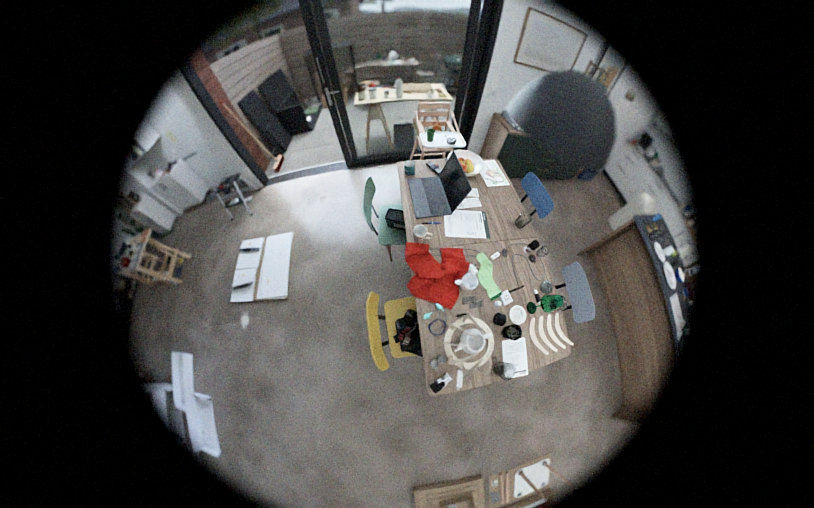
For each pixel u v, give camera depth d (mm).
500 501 818
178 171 1693
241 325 1578
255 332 1558
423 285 1001
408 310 1211
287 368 1435
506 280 1005
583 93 233
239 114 1741
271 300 1701
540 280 995
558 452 983
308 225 2060
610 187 2412
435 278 972
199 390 1209
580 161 317
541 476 880
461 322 915
